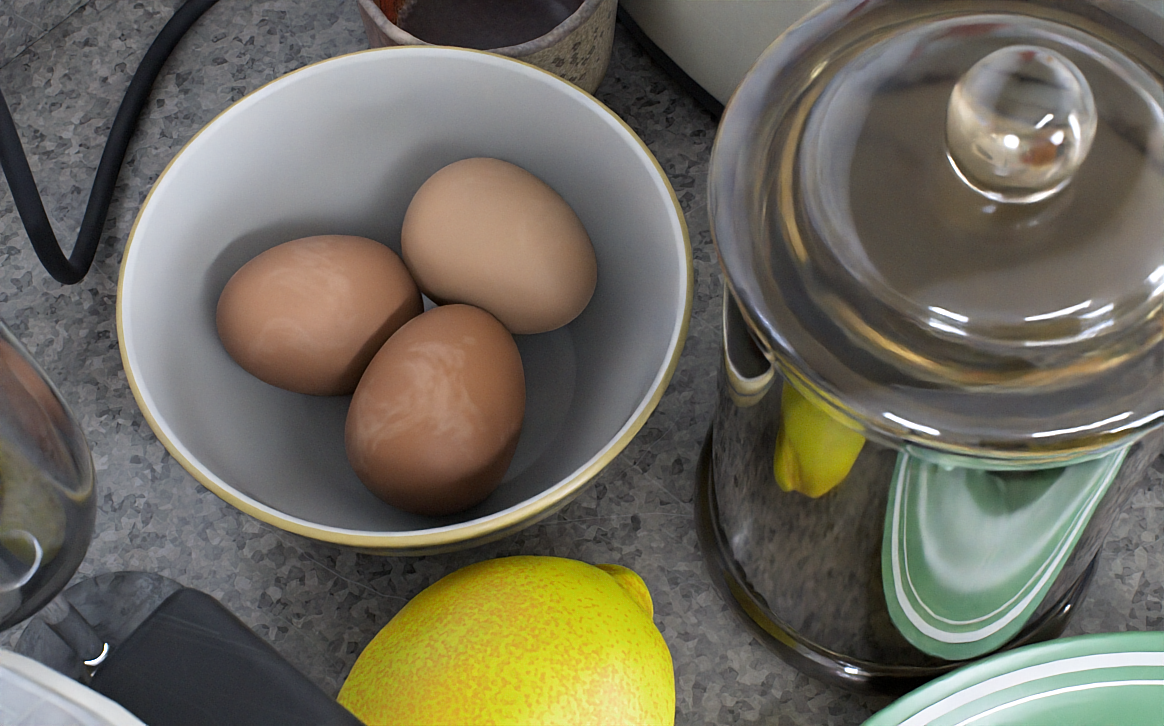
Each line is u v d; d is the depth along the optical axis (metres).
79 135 0.549
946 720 0.440
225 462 0.455
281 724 0.324
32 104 0.555
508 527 0.423
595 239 0.490
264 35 0.563
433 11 0.550
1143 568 0.472
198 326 0.478
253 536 0.487
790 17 0.463
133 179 0.541
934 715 0.439
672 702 0.417
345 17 0.565
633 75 0.551
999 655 0.443
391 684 0.399
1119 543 0.476
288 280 0.458
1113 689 0.444
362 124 0.494
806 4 0.453
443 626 0.403
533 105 0.481
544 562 0.421
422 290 0.479
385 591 0.478
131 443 0.501
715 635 0.469
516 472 0.481
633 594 0.431
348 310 0.460
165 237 0.465
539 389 0.494
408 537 0.414
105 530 0.489
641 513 0.485
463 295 0.466
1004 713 0.442
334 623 0.474
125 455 0.499
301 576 0.481
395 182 0.505
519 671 0.393
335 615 0.475
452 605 0.408
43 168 0.544
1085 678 0.444
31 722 0.276
